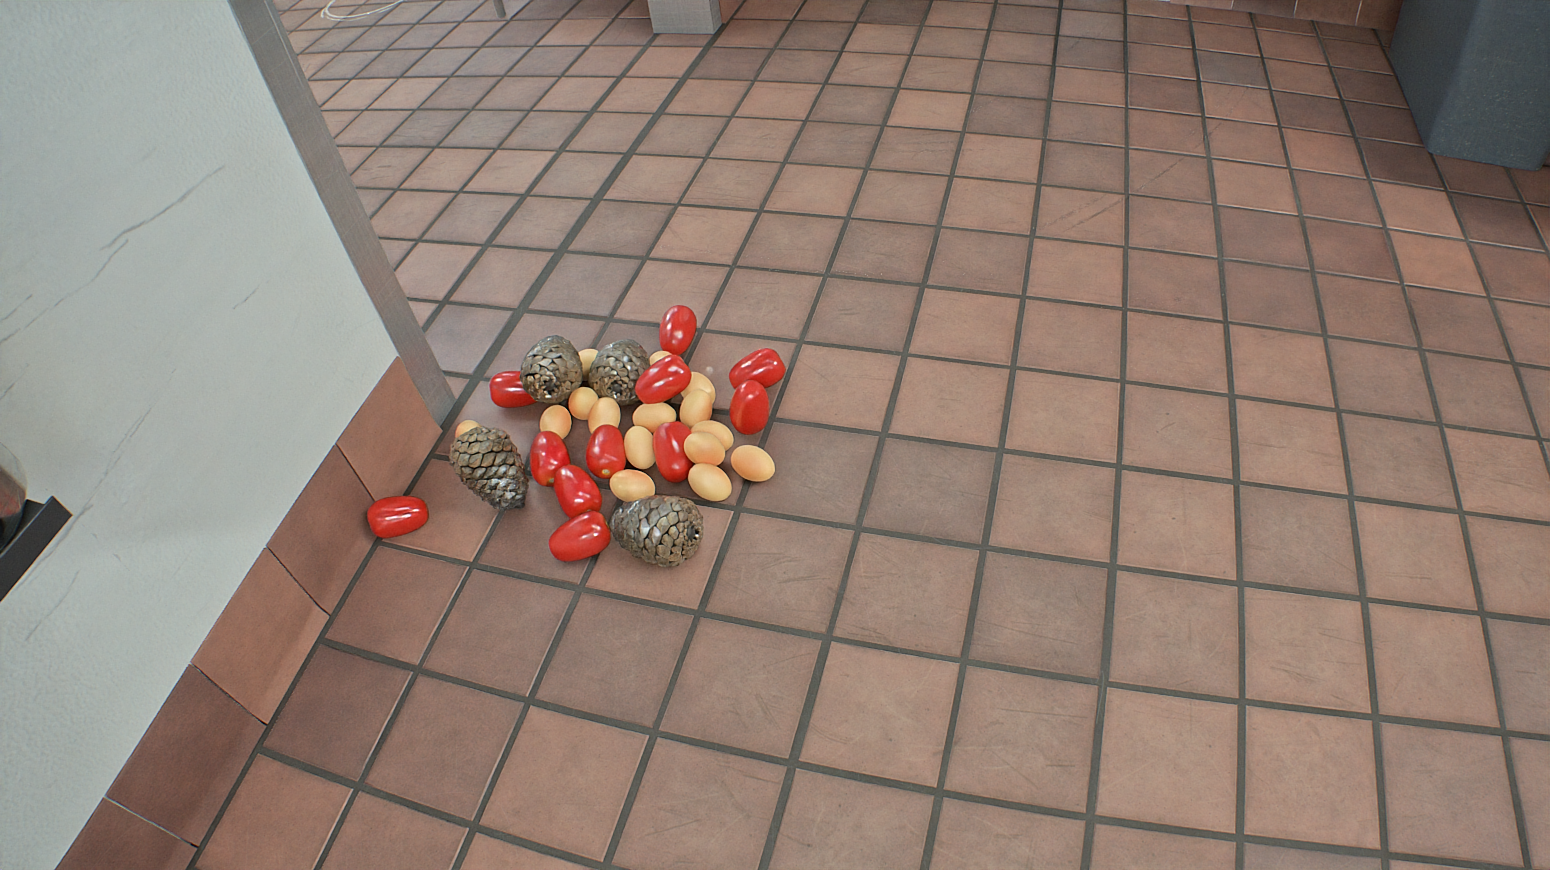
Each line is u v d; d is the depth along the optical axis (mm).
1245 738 917
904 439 1235
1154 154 1650
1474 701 905
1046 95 1815
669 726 983
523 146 1833
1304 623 998
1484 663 933
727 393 1314
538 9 2330
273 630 1012
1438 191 1535
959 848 871
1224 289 1390
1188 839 851
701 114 1856
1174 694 960
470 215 1679
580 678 1029
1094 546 1097
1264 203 1532
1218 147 1657
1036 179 1616
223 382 909
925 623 1047
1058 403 1255
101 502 772
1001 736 947
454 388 1365
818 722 975
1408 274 1386
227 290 897
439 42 2260
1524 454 1124
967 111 1790
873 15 2120
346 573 1133
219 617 931
